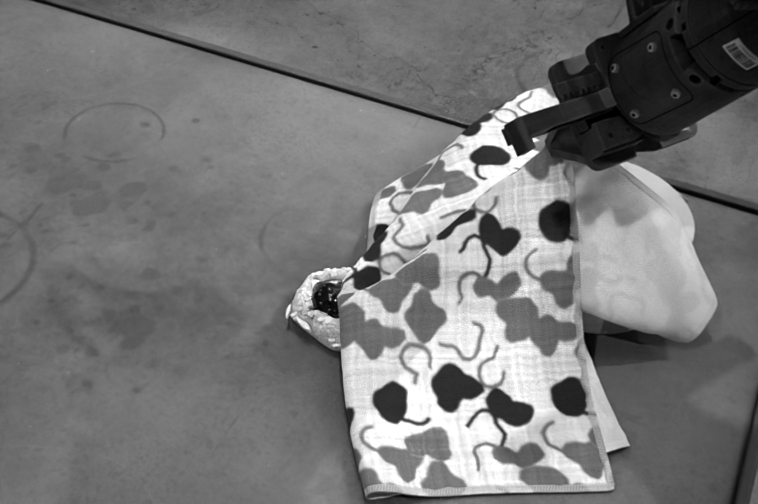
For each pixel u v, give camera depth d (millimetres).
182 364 661
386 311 647
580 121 591
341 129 839
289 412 638
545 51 2534
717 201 790
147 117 841
